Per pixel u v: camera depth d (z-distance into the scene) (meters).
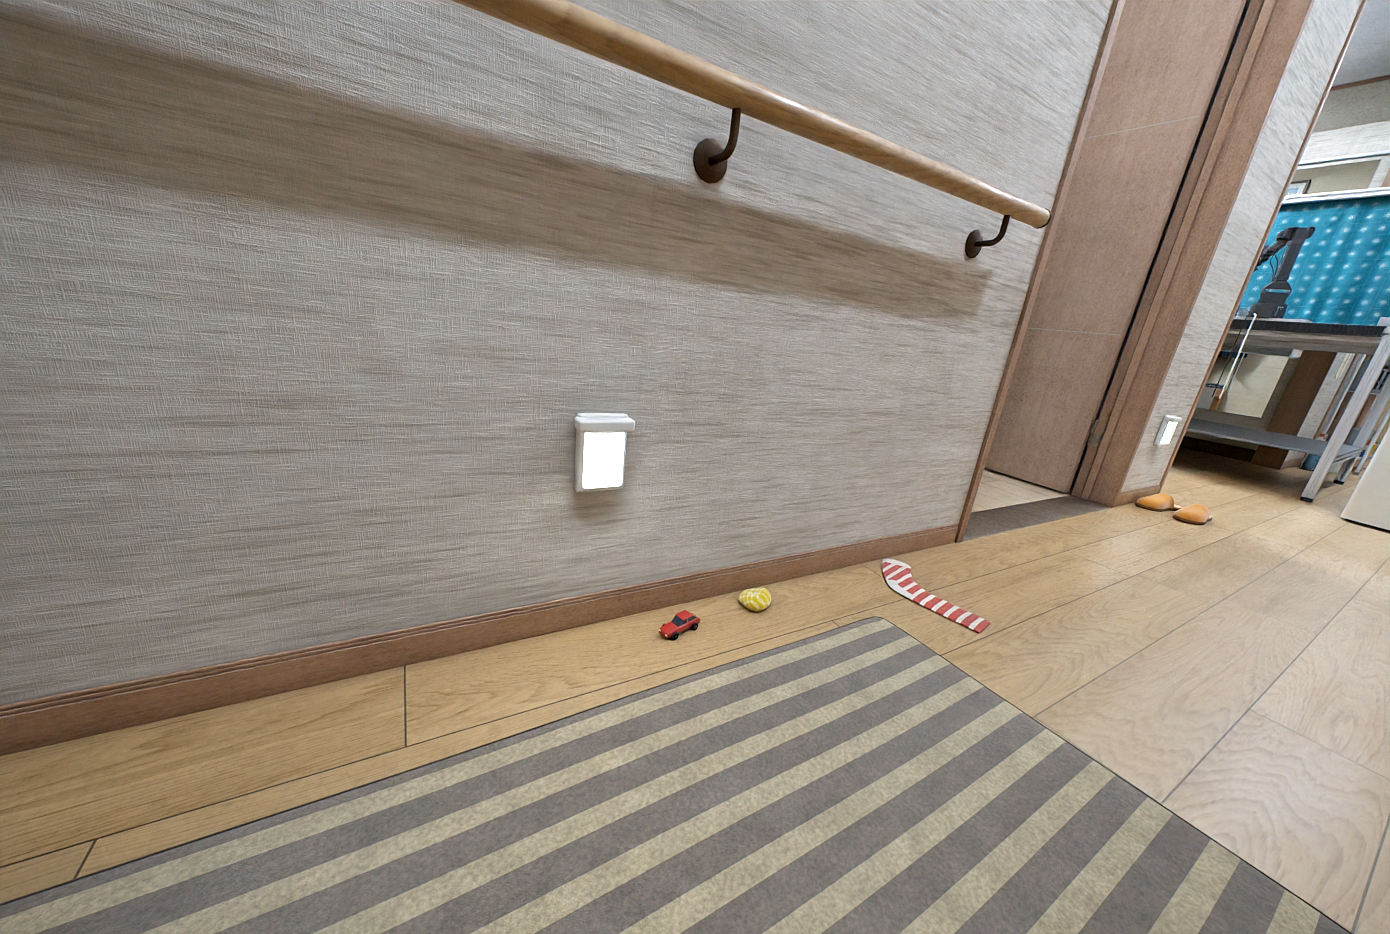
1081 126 1.040
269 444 0.532
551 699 0.650
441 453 0.621
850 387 0.953
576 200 0.607
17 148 0.392
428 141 0.519
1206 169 1.566
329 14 0.454
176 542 0.518
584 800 0.519
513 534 0.703
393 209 0.522
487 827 0.481
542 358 0.646
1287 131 1.592
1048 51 0.935
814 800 0.549
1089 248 1.814
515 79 0.539
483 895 0.427
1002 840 0.530
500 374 0.627
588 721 0.617
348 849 0.449
